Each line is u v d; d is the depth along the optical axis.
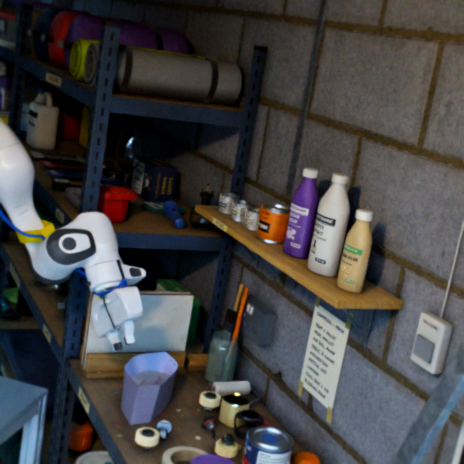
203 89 2.255
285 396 2.058
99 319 1.913
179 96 2.252
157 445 1.848
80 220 1.885
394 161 1.701
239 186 2.307
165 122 2.893
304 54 2.050
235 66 2.311
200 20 2.653
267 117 2.210
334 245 1.709
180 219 2.337
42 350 3.064
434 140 1.590
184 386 2.174
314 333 1.944
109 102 2.083
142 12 3.168
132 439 1.855
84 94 2.180
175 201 2.692
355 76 1.843
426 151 1.610
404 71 1.684
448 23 1.569
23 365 2.917
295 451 1.928
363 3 1.828
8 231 3.188
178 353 2.235
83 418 2.471
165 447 1.845
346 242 1.647
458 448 1.155
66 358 2.217
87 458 2.261
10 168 1.828
